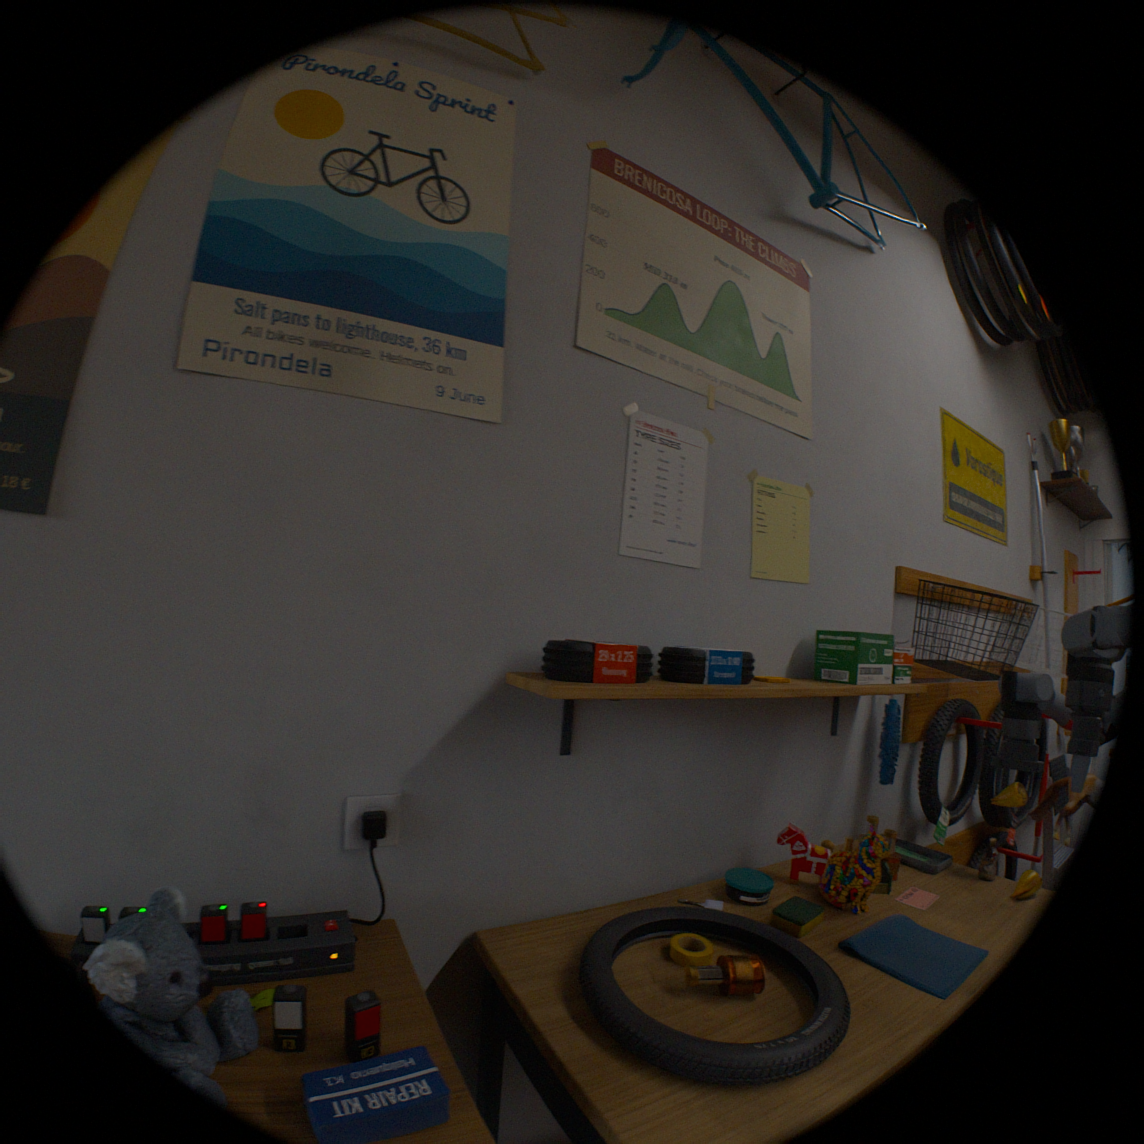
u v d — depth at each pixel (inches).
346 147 30.58
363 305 31.31
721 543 44.44
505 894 35.26
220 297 27.59
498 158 35.43
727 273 45.54
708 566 43.74
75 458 24.57
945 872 43.68
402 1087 16.59
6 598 23.02
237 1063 17.83
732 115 47.30
